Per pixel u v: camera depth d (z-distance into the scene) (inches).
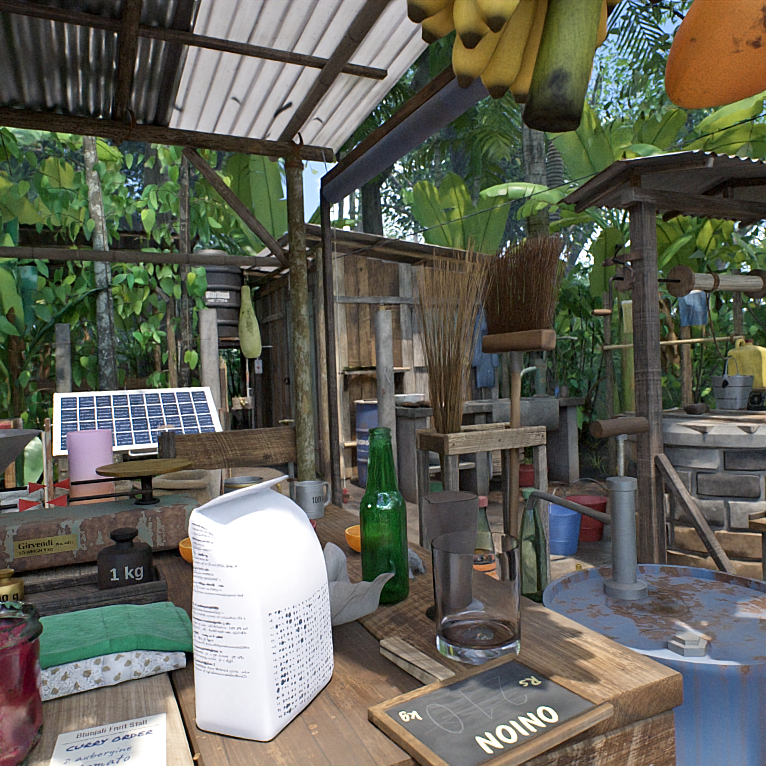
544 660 22.05
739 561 115.47
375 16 78.25
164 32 82.28
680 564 121.99
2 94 95.42
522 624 25.21
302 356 110.56
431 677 20.29
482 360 277.77
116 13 79.15
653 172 117.85
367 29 80.73
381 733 18.00
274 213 381.41
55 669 20.93
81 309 175.94
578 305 297.53
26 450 155.24
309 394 111.30
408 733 17.32
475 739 17.08
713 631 30.45
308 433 111.02
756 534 114.06
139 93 98.63
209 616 17.89
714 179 134.19
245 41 86.78
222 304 313.42
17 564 32.93
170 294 187.15
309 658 19.50
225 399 189.20
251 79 96.26
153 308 313.87
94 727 18.77
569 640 23.58
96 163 171.76
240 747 17.58
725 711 26.27
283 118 110.09
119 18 80.09
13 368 164.10
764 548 99.55
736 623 31.26
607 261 128.87
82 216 329.58
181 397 168.78
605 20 18.56
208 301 311.32
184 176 182.39
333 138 118.94
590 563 134.47
